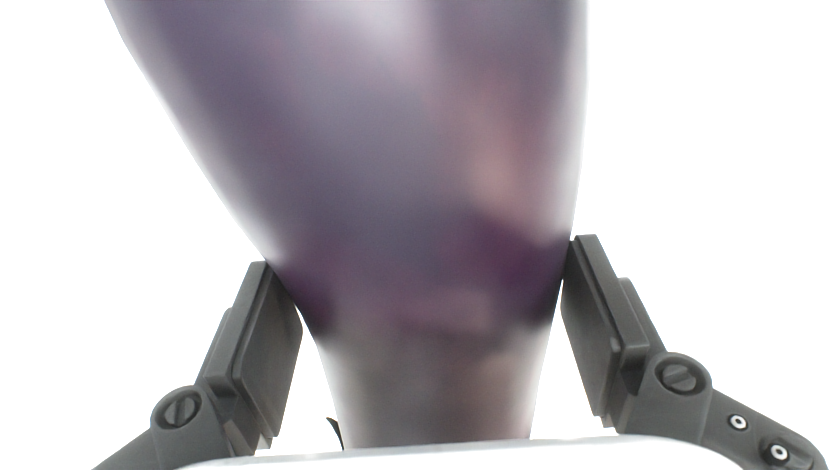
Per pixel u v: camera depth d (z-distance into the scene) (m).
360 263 0.095
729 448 0.085
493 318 0.109
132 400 0.258
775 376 0.265
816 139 0.247
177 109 0.088
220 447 0.089
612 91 0.242
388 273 0.096
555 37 0.083
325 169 0.082
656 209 0.250
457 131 0.080
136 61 0.092
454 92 0.077
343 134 0.077
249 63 0.073
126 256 0.248
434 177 0.083
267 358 0.117
